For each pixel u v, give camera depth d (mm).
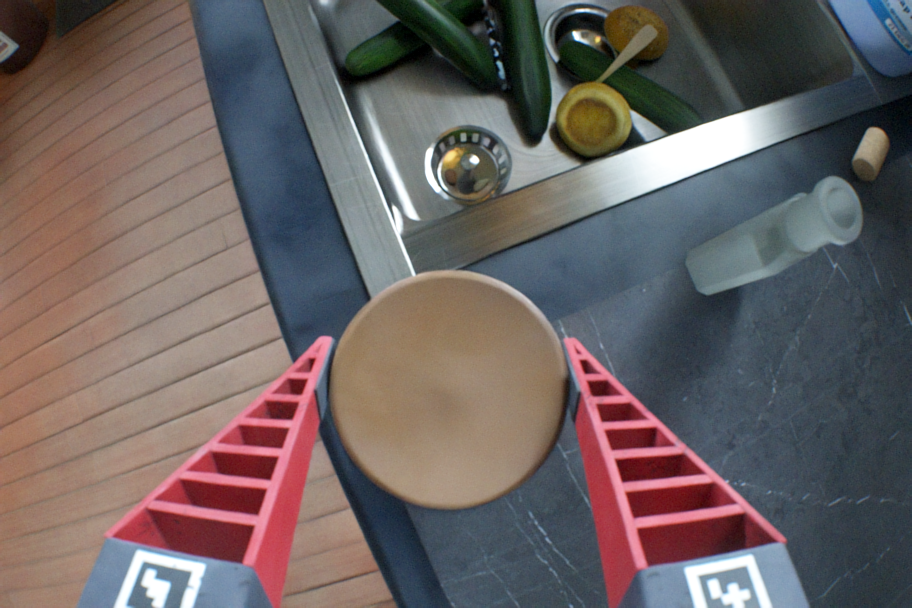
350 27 545
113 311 1243
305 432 153
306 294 307
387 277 305
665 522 111
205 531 117
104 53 1342
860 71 320
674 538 114
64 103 1326
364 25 546
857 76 320
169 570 98
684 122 443
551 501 289
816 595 273
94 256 1262
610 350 298
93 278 1255
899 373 290
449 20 482
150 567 97
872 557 273
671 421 293
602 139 491
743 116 313
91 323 1241
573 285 306
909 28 248
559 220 307
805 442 288
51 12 1384
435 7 476
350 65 510
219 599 93
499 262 308
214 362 1222
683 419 292
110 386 1220
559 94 534
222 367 1221
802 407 290
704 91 530
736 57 488
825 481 283
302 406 155
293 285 308
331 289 308
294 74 322
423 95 534
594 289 305
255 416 155
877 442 284
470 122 530
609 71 477
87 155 1299
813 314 297
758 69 462
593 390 169
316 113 318
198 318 1235
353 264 309
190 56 1325
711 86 530
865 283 298
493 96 534
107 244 1266
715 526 113
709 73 531
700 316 299
